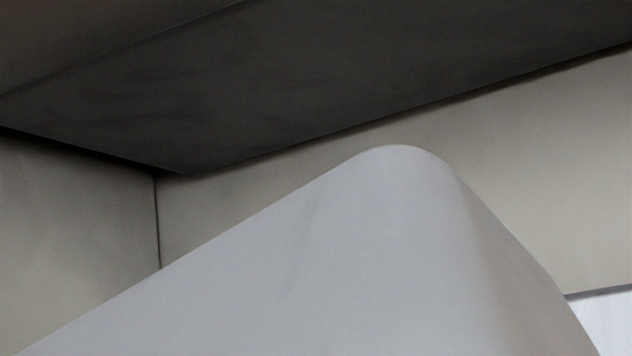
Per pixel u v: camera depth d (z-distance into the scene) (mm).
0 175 439
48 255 450
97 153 475
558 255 409
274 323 76
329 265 78
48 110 404
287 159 466
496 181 422
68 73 379
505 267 83
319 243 82
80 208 465
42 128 418
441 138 434
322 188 91
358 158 92
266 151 458
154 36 361
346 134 454
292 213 91
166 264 492
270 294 80
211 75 389
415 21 365
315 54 381
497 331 66
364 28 367
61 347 97
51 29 350
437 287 69
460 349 63
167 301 91
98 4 338
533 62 402
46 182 454
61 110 405
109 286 469
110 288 470
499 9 362
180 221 490
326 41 373
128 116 415
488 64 400
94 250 467
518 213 417
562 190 410
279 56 380
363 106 425
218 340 79
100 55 371
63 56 367
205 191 485
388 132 445
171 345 83
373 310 69
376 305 69
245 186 475
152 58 373
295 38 369
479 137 427
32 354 100
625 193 399
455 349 63
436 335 64
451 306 67
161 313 90
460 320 66
